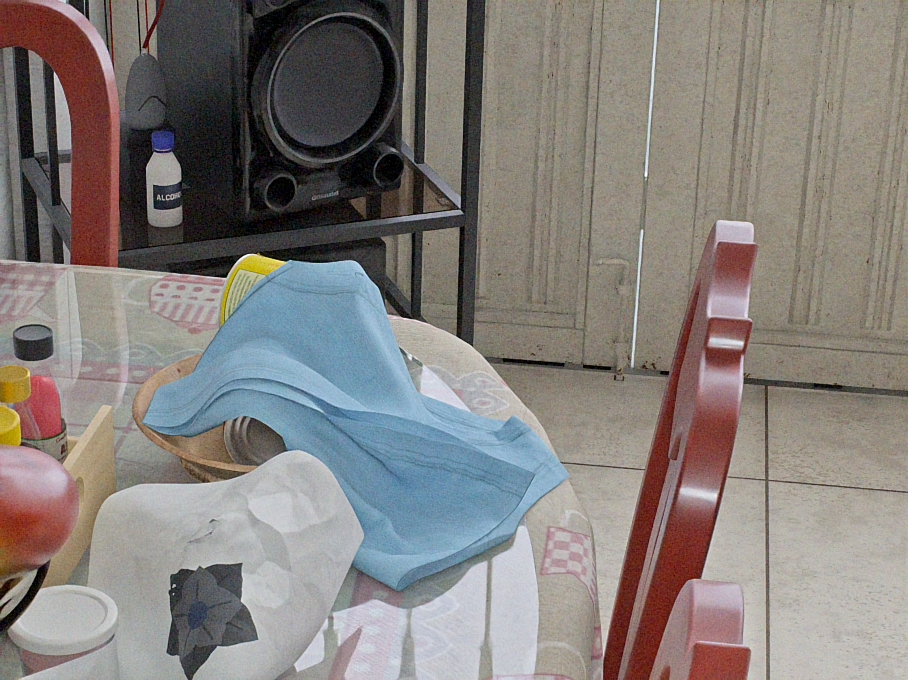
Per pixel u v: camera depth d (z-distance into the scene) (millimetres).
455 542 1529
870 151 3330
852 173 3348
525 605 1476
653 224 3398
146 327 1864
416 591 1496
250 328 1657
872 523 3108
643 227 3404
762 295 3454
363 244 2944
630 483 3193
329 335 1640
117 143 1982
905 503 3163
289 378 1563
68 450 1553
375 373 1630
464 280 2940
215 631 1328
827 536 3072
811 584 2955
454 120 3394
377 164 2952
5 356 1806
